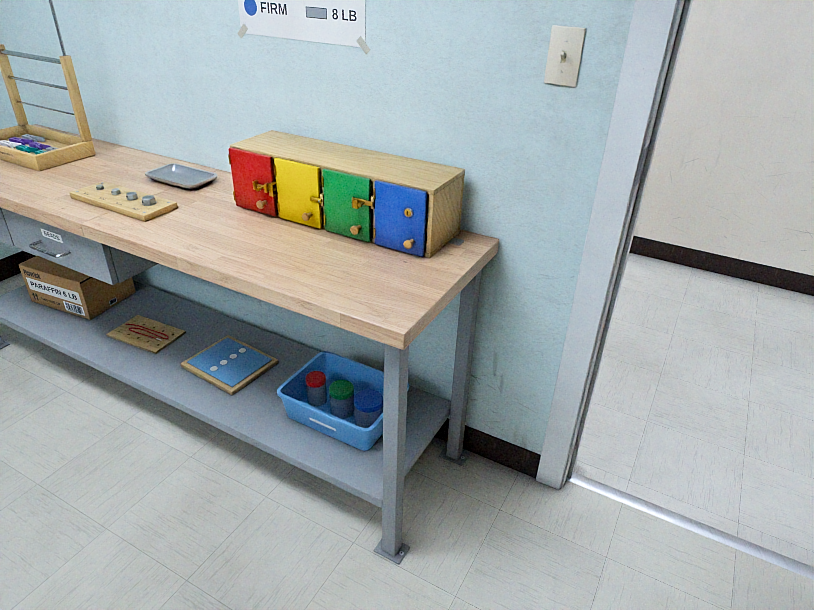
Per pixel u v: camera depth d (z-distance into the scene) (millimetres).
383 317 1167
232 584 1487
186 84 1787
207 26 1648
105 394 2082
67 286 2075
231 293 2143
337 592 1476
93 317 2129
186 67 1756
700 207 2878
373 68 1454
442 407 1774
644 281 2884
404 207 1341
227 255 1374
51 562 1526
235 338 2049
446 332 1724
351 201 1409
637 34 1131
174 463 1820
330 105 1566
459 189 1428
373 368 1766
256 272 1309
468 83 1353
